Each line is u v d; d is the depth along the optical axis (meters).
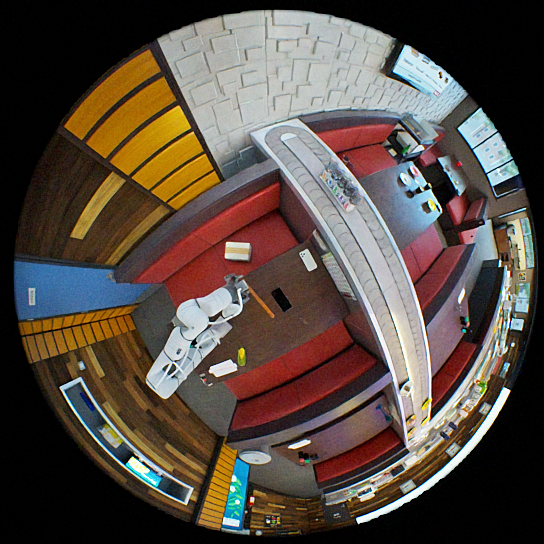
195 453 1.104
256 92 0.560
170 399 1.595
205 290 1.414
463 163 1.155
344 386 0.947
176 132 0.383
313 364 1.400
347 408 0.787
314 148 0.864
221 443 1.590
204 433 1.586
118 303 1.316
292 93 0.645
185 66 0.188
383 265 0.836
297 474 1.727
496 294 1.035
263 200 1.074
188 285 1.414
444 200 1.967
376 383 0.794
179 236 0.927
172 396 1.674
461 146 0.913
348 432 1.091
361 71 0.392
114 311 1.352
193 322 0.419
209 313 0.511
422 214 1.177
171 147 0.436
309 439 1.088
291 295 1.139
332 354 1.406
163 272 1.150
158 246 0.855
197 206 0.823
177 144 0.441
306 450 1.079
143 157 0.381
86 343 0.814
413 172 1.176
